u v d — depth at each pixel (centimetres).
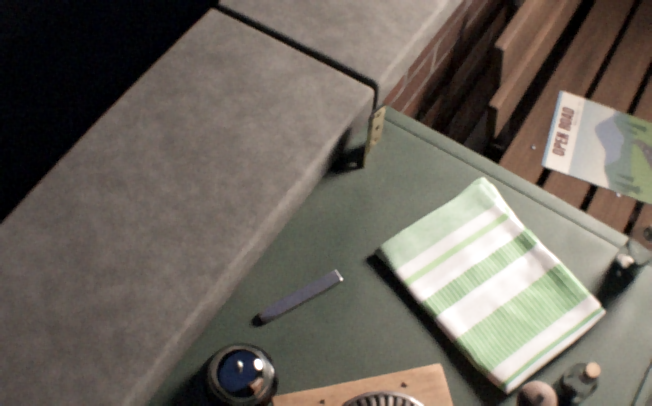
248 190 88.5
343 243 92.1
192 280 82.4
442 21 109.0
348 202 95.1
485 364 82.9
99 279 82.0
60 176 88.6
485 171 98.1
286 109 94.6
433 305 87.0
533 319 86.3
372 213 94.4
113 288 81.5
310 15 103.1
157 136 92.0
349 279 89.7
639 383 83.8
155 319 79.9
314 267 90.4
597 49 166.4
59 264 82.7
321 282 88.5
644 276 91.0
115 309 80.2
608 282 90.5
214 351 84.6
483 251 91.2
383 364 84.5
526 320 86.3
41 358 76.9
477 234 92.2
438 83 139.4
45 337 78.1
